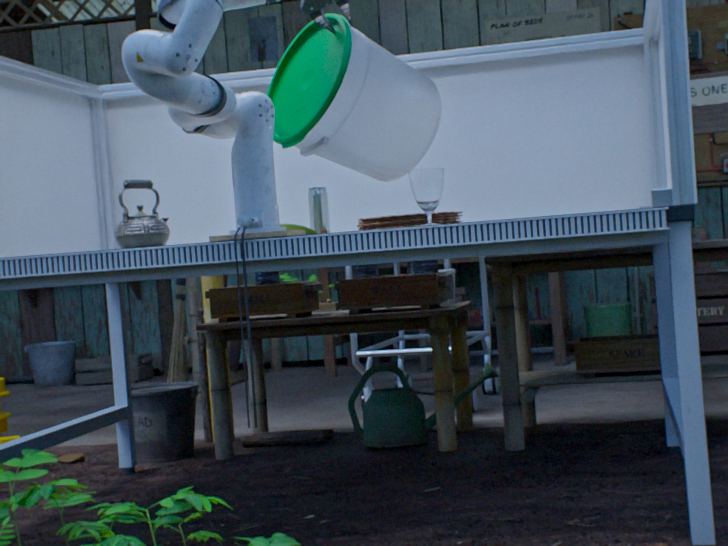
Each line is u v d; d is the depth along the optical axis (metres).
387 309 4.407
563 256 3.974
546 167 3.898
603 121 3.862
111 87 4.126
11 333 8.043
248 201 2.794
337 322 4.177
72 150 3.982
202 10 2.551
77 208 3.986
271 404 5.833
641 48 3.835
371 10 7.493
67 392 7.261
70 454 4.532
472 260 6.789
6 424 4.676
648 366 4.119
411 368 7.147
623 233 2.596
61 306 7.967
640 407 4.856
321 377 6.997
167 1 2.582
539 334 7.336
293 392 6.304
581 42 3.838
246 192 2.795
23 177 3.642
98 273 2.823
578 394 5.393
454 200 3.957
